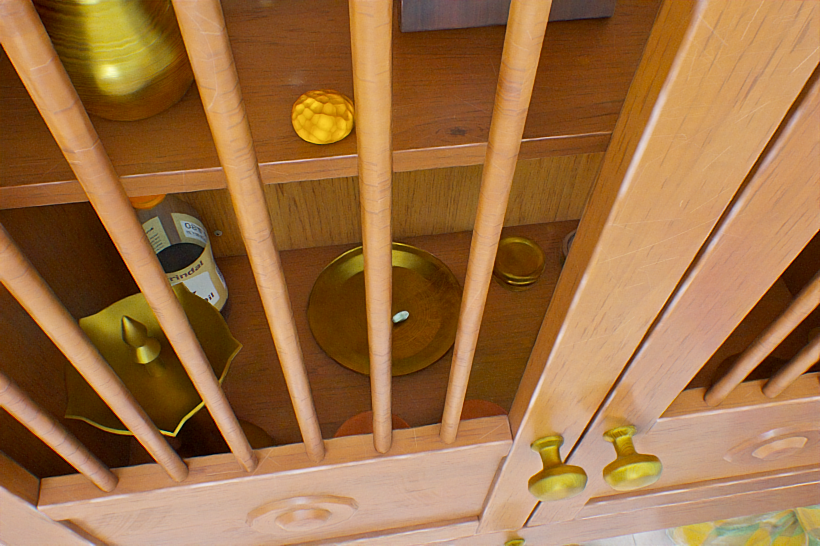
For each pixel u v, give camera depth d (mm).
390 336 277
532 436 386
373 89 166
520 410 368
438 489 466
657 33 177
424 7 442
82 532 417
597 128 409
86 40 344
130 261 207
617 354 310
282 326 252
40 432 294
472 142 399
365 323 670
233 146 175
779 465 561
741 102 184
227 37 153
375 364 292
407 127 404
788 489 617
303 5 470
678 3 165
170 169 380
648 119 187
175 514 422
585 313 272
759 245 249
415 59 441
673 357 323
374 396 322
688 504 604
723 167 207
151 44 356
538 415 360
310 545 527
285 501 432
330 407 620
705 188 214
